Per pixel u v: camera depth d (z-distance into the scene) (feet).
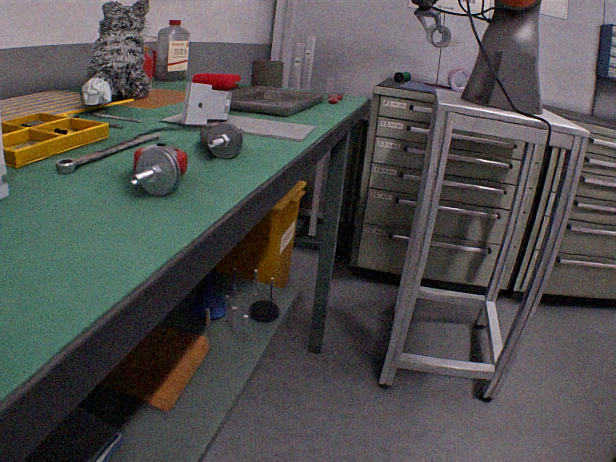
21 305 0.500
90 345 0.500
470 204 5.063
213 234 0.909
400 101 4.961
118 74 2.229
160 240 0.805
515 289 5.217
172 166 1.008
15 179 0.975
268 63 3.280
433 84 6.181
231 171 1.291
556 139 2.747
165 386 2.495
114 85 2.122
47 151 1.186
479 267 5.218
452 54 6.481
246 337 3.228
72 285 0.592
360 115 3.087
